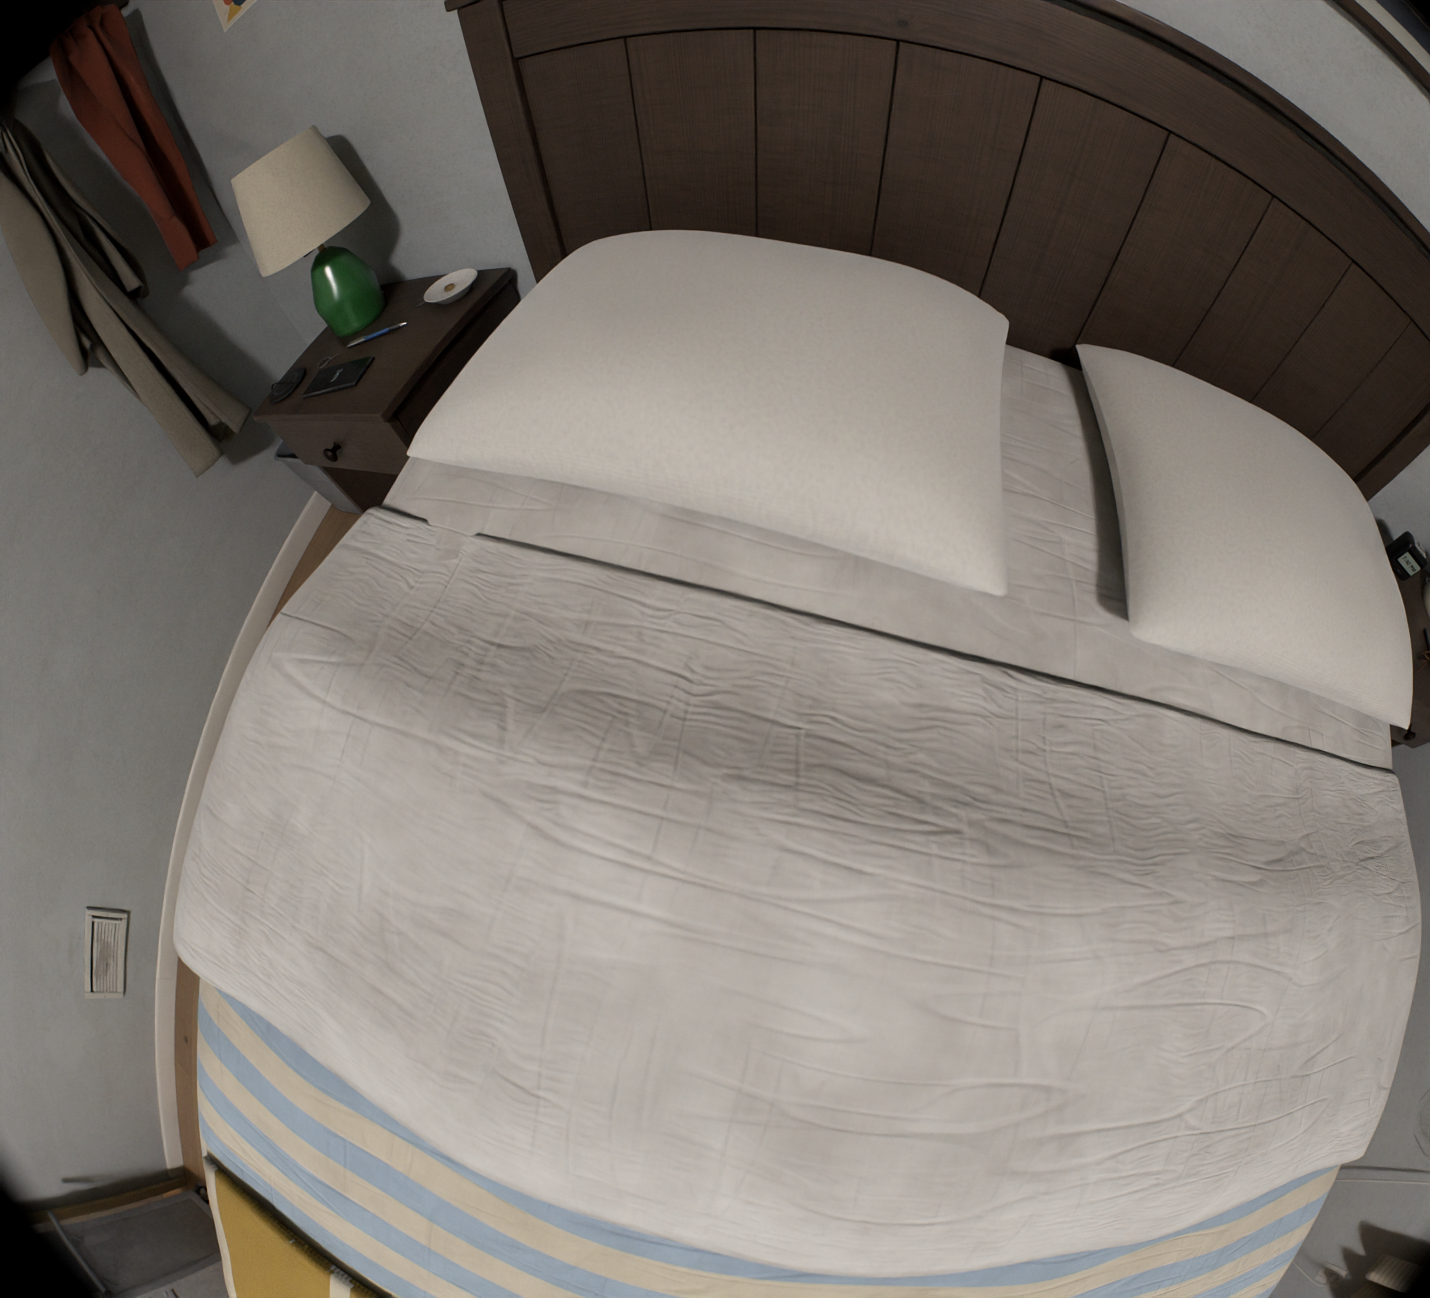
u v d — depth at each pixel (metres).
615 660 0.429
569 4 0.284
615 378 0.394
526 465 0.449
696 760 0.367
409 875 0.323
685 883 0.324
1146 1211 0.178
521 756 0.358
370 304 0.691
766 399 0.385
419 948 0.301
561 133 0.478
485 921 0.314
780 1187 0.231
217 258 0.593
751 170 0.512
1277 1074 0.208
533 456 0.439
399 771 0.350
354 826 0.334
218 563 0.938
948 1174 0.227
